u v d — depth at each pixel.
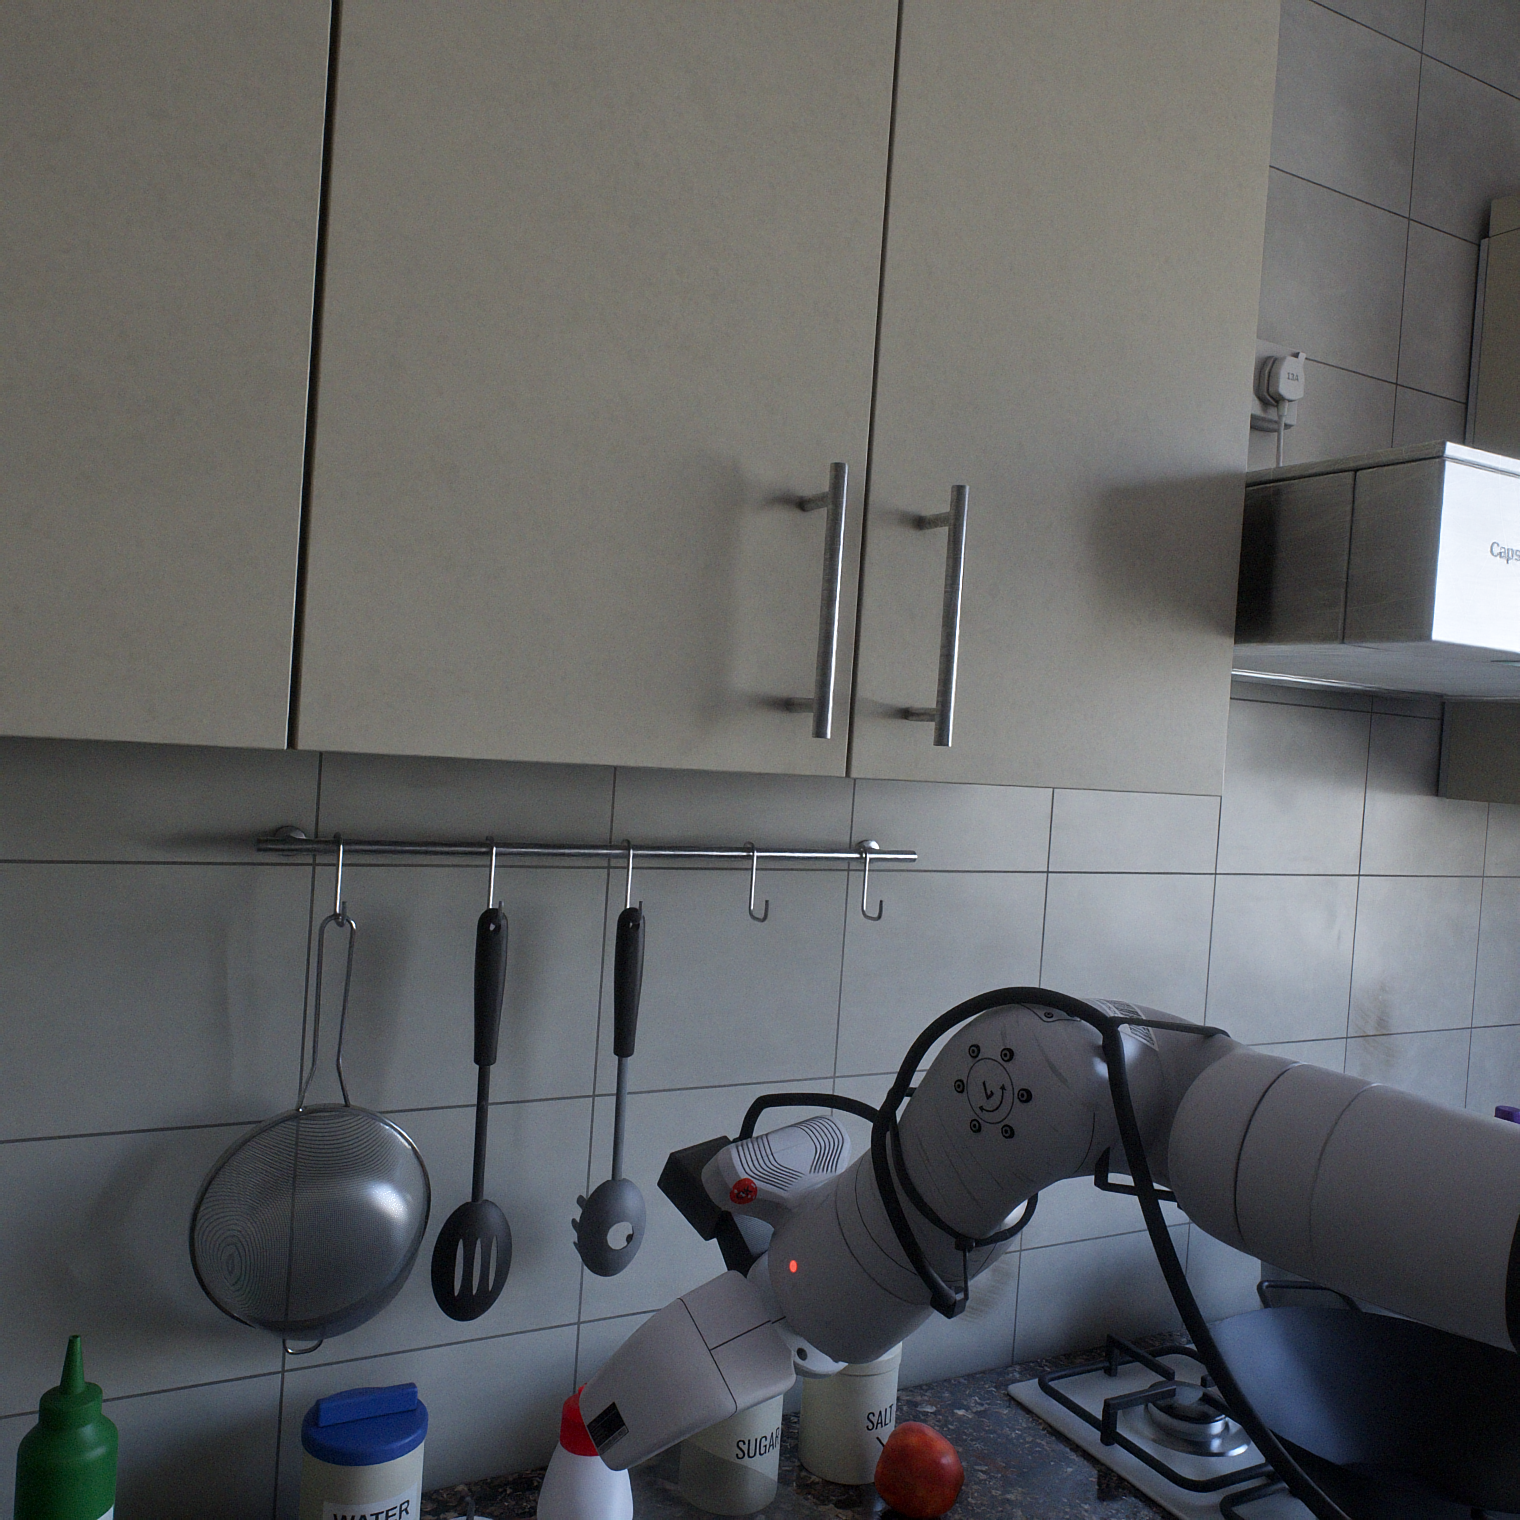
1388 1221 0.405
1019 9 0.907
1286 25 1.498
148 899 0.982
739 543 0.825
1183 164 0.986
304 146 0.693
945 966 1.334
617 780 1.155
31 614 0.644
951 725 0.855
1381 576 0.947
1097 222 0.949
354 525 0.714
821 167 0.840
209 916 1.003
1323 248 1.545
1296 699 1.560
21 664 0.643
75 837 0.957
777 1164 0.630
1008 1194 0.510
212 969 1.005
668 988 1.189
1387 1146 0.415
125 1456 0.993
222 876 1.006
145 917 0.981
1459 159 1.653
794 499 0.842
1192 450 1.004
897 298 0.872
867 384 0.864
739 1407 0.571
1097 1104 0.493
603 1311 1.174
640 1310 1.191
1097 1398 1.326
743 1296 0.611
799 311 0.837
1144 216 0.970
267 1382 1.039
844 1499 1.131
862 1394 1.151
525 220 0.751
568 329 0.766
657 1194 1.193
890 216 0.866
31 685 0.645
